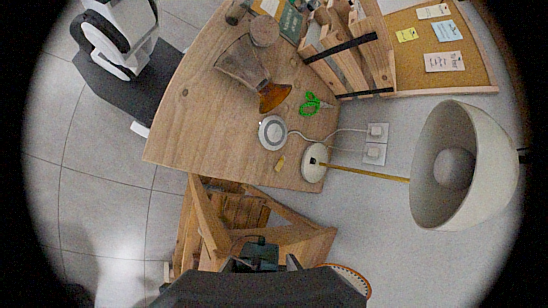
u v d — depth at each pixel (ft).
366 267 1.127
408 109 1.279
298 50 1.272
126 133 1.939
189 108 0.785
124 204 1.934
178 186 2.680
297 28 1.228
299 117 1.423
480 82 0.634
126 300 1.602
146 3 0.565
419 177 0.500
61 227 0.990
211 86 0.854
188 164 0.814
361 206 1.436
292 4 1.198
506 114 0.448
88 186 1.464
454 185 0.268
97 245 1.456
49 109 0.874
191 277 0.175
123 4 0.417
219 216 1.838
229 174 1.005
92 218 1.468
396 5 1.505
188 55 0.723
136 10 0.536
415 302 0.632
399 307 0.704
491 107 0.567
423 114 1.134
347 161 1.753
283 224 2.236
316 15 1.374
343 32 1.344
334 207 1.689
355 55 1.580
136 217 2.082
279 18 1.070
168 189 2.541
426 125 0.448
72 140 1.244
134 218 2.053
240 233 1.069
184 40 2.360
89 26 0.369
